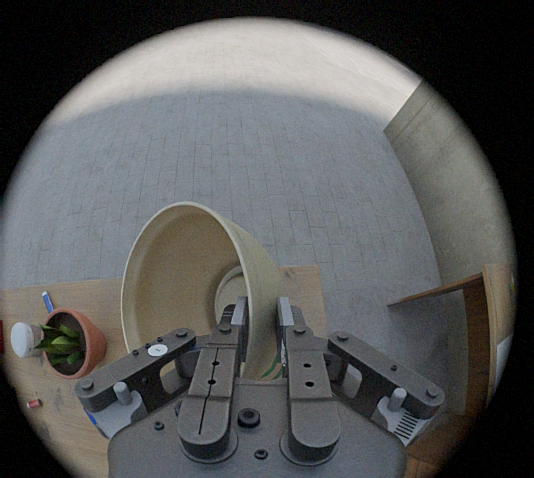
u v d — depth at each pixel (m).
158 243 0.216
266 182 1.336
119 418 0.059
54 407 0.273
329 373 0.096
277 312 0.132
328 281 1.251
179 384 0.095
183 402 0.053
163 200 1.215
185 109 1.414
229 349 0.081
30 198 1.071
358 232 1.359
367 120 1.734
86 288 0.340
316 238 1.299
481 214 0.919
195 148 1.328
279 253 1.243
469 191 0.980
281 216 1.296
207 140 1.357
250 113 1.481
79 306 0.331
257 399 0.066
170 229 0.206
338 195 1.401
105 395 0.062
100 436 0.282
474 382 0.920
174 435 0.051
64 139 1.219
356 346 0.089
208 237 0.225
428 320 1.305
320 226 1.322
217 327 0.106
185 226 0.207
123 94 1.406
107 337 0.329
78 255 1.069
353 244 1.332
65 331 0.226
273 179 1.349
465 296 1.098
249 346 0.122
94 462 0.262
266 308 0.139
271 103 1.553
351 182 1.453
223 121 1.422
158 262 0.232
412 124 1.316
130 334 0.214
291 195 1.341
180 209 0.174
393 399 0.061
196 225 0.206
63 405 0.280
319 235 1.306
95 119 1.301
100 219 1.134
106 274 1.078
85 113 1.308
